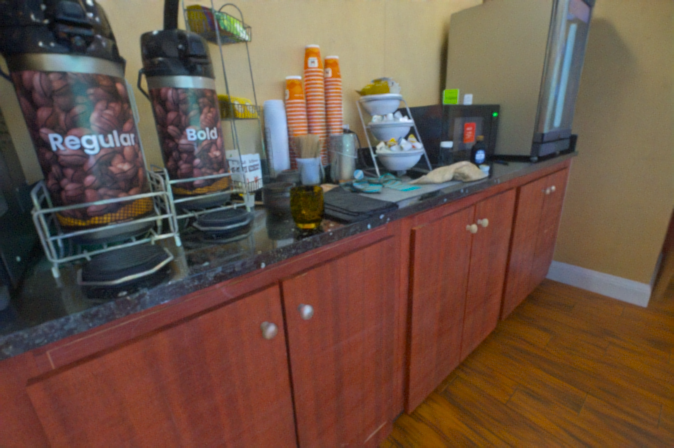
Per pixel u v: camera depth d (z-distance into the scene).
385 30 1.513
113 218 0.527
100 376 0.427
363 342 0.820
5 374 0.376
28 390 0.379
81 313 0.391
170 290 0.457
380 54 1.525
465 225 1.077
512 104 1.583
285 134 1.149
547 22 1.399
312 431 0.757
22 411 0.394
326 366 0.741
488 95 1.663
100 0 0.822
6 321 0.377
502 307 1.558
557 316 1.728
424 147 1.447
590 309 1.776
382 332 0.871
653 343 1.494
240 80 1.105
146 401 0.476
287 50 1.199
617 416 1.144
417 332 1.007
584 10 1.545
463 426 1.133
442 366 1.199
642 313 1.719
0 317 0.386
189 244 0.607
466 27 1.671
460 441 1.081
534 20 1.434
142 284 0.454
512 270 1.523
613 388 1.260
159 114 0.684
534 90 1.496
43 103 0.454
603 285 1.903
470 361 1.436
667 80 1.526
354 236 0.741
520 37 1.491
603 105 1.728
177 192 0.735
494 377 1.341
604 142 1.760
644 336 1.543
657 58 1.535
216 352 0.538
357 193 0.987
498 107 1.613
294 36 1.206
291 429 0.706
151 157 0.974
